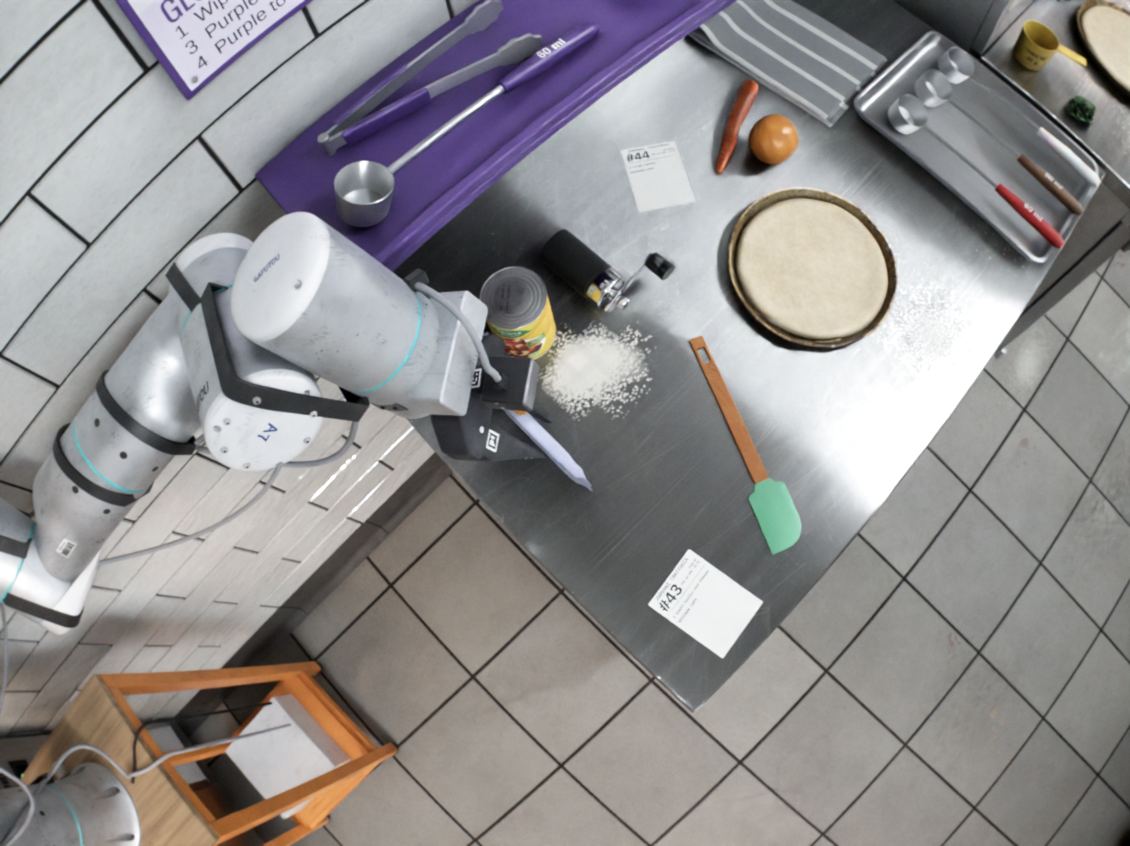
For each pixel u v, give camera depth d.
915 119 0.962
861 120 0.974
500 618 1.645
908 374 0.855
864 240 0.896
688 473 0.828
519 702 1.583
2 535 0.510
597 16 0.704
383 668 1.612
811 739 1.529
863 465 0.823
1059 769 1.444
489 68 0.671
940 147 0.954
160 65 0.483
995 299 0.882
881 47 1.022
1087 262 1.153
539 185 0.951
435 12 0.699
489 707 1.581
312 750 1.321
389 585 1.676
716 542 0.803
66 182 0.478
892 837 1.433
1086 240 1.110
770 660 1.593
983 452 1.720
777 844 1.450
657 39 0.674
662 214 0.931
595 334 0.883
